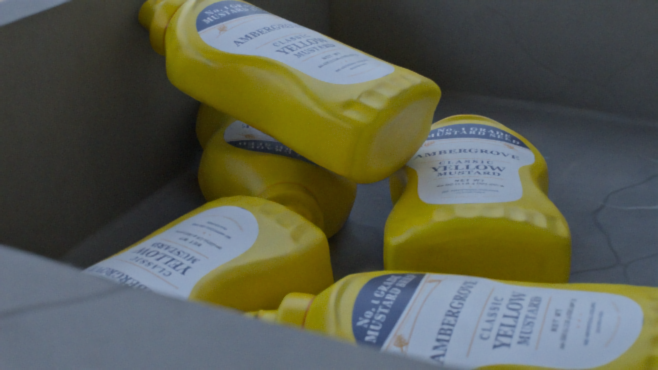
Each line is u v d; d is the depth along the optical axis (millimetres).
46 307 194
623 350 329
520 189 470
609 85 699
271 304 415
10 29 461
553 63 714
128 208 580
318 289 435
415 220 445
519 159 510
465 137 535
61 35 498
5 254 217
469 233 432
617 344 332
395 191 525
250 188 501
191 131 632
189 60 491
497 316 358
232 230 432
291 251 422
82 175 534
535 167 508
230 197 472
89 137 535
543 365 331
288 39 503
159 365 173
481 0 723
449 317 360
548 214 447
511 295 372
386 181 615
